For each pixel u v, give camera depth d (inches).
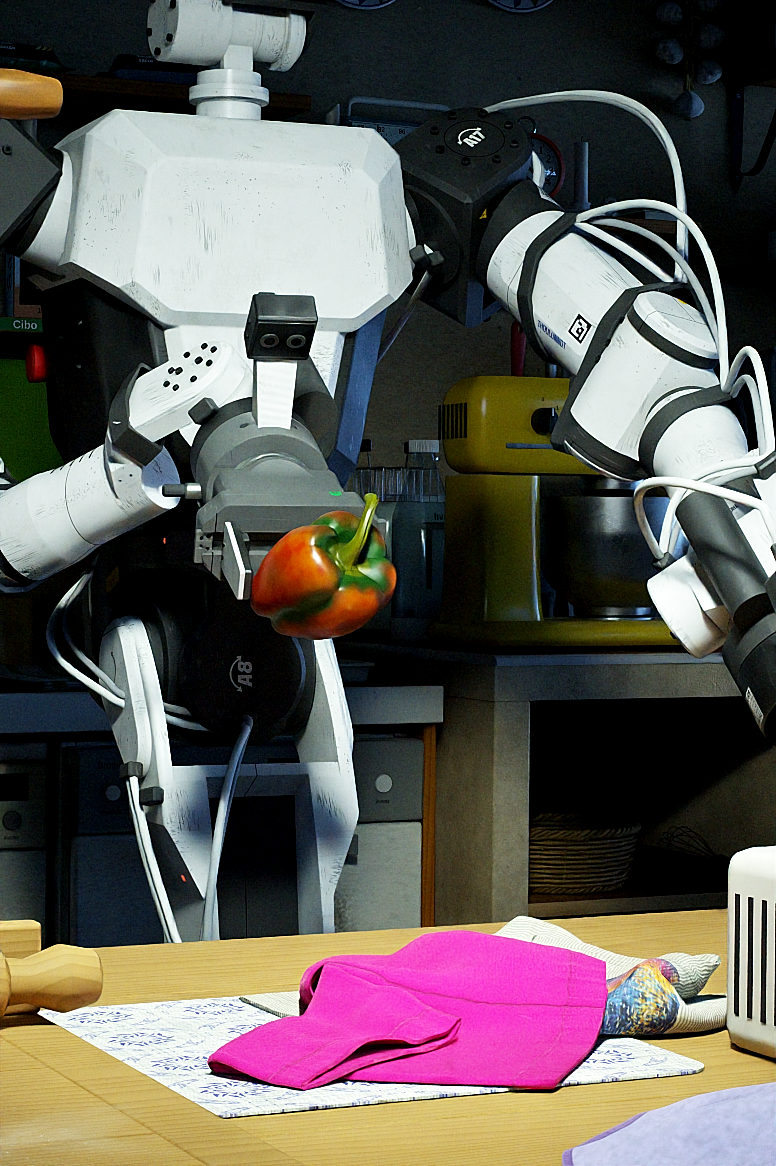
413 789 122.38
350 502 65.92
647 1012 51.41
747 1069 48.84
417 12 148.92
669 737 145.75
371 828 121.65
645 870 136.04
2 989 47.20
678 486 64.70
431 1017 50.09
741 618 65.44
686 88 155.36
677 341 74.38
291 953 62.18
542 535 128.83
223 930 77.48
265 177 76.48
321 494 66.17
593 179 154.13
